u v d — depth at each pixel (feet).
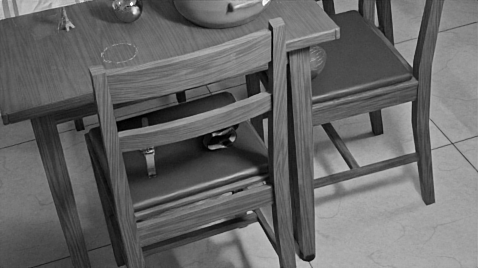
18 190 9.452
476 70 10.453
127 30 6.934
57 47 6.824
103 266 8.453
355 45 8.202
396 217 8.630
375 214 8.688
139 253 6.791
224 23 6.722
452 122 9.720
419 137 8.176
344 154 8.445
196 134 6.204
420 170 8.482
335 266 8.193
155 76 5.741
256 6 6.720
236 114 6.233
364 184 9.047
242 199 6.901
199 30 6.839
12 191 9.447
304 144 7.453
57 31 7.016
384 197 8.869
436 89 10.225
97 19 7.111
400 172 9.144
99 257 8.553
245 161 7.018
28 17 7.235
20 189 9.462
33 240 8.821
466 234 8.368
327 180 8.186
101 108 5.794
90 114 6.637
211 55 5.776
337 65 7.969
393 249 8.298
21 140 10.149
